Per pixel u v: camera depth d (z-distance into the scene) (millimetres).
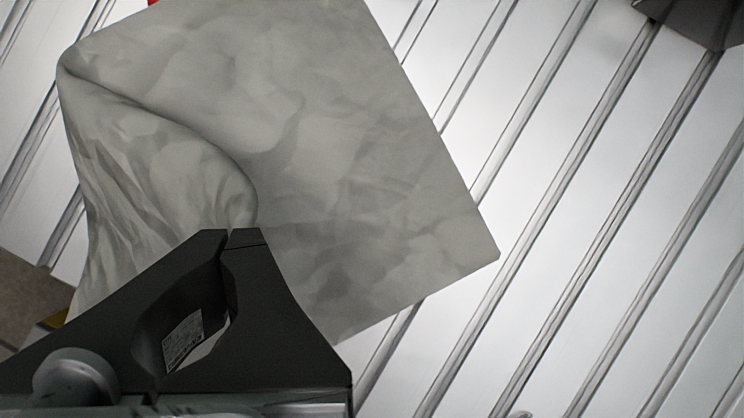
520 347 391
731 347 393
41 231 380
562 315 393
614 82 390
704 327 395
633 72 379
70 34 371
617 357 392
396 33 374
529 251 386
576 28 383
